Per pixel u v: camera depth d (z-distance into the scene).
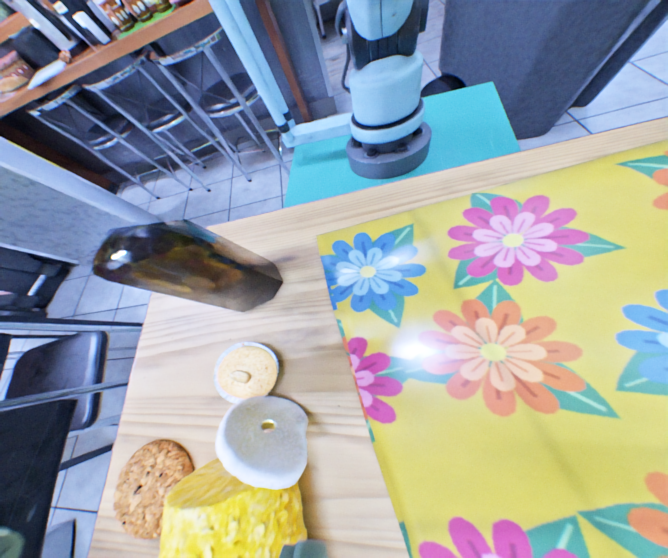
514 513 0.137
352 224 0.264
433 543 0.141
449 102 0.463
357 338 0.205
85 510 0.930
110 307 1.404
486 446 0.152
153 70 1.278
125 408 0.244
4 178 0.877
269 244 0.286
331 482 0.170
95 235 1.217
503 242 0.201
